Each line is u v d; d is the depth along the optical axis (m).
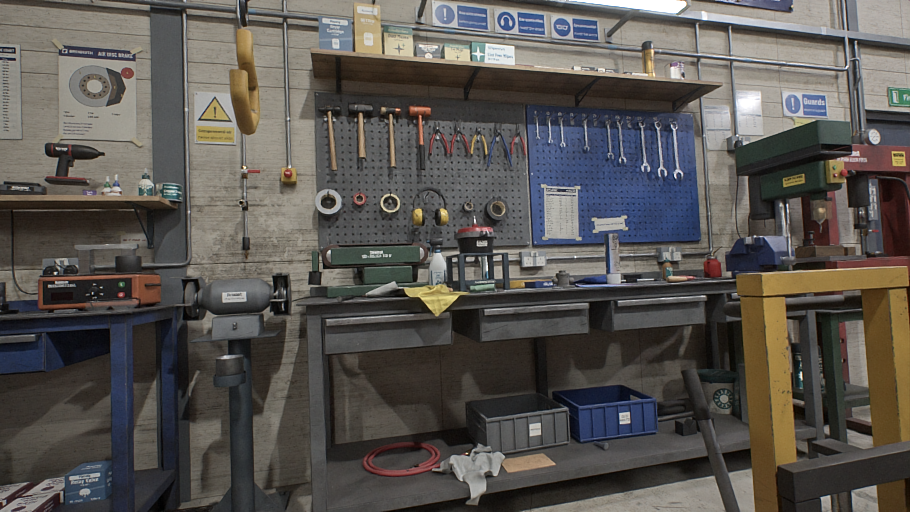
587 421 2.045
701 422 1.016
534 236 2.496
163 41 2.089
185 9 2.108
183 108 2.102
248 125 0.490
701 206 2.816
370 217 2.275
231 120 2.152
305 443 2.169
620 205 2.643
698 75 2.840
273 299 1.871
